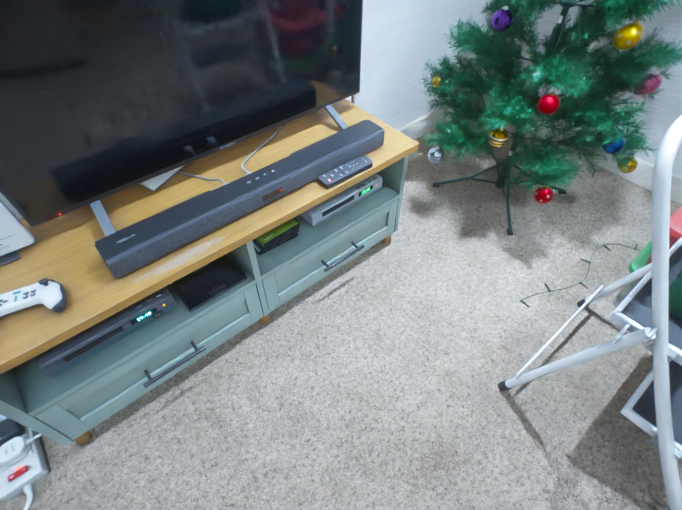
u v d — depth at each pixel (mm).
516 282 1490
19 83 768
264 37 1021
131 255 883
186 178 1137
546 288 1474
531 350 1311
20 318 836
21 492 1052
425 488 1050
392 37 1606
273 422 1152
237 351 1294
